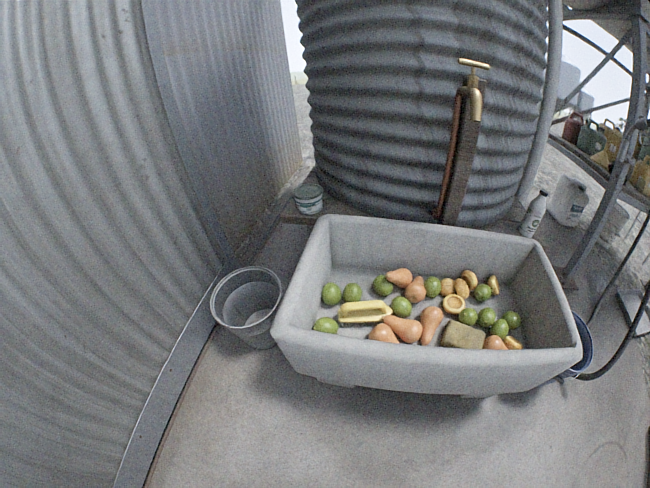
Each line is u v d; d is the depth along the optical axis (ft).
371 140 2.355
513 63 1.160
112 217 1.473
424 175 2.292
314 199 2.959
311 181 3.885
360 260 2.590
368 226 2.226
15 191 0.516
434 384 1.473
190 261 2.585
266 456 1.834
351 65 1.824
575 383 1.578
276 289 2.851
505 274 2.135
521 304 1.879
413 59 1.491
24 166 0.556
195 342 2.639
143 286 1.881
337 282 2.572
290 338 1.416
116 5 0.597
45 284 0.837
